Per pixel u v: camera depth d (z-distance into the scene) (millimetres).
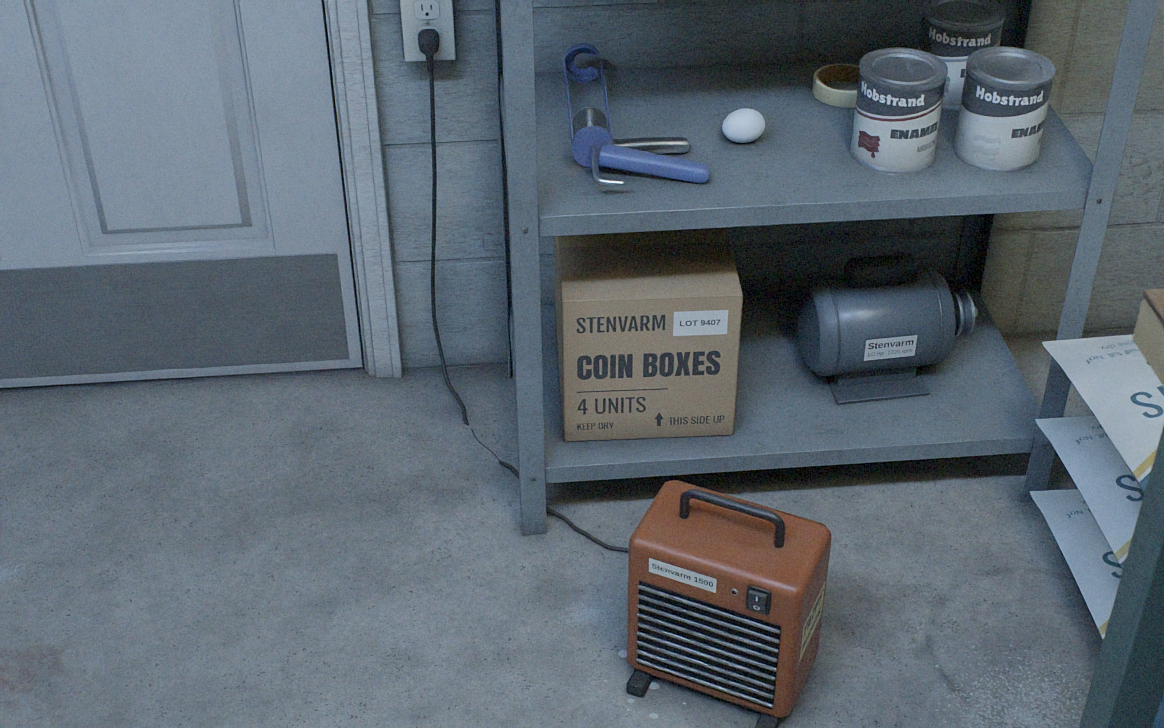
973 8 2075
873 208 1906
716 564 1778
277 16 2104
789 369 2283
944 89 1924
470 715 1907
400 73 2171
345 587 2085
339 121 2205
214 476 2268
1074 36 2243
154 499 2227
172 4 2081
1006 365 2292
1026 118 1913
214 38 2119
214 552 2139
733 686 1869
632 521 2191
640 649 1904
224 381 2453
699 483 2258
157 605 2057
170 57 2126
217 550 2142
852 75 2152
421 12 2065
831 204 1896
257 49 2129
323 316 2400
